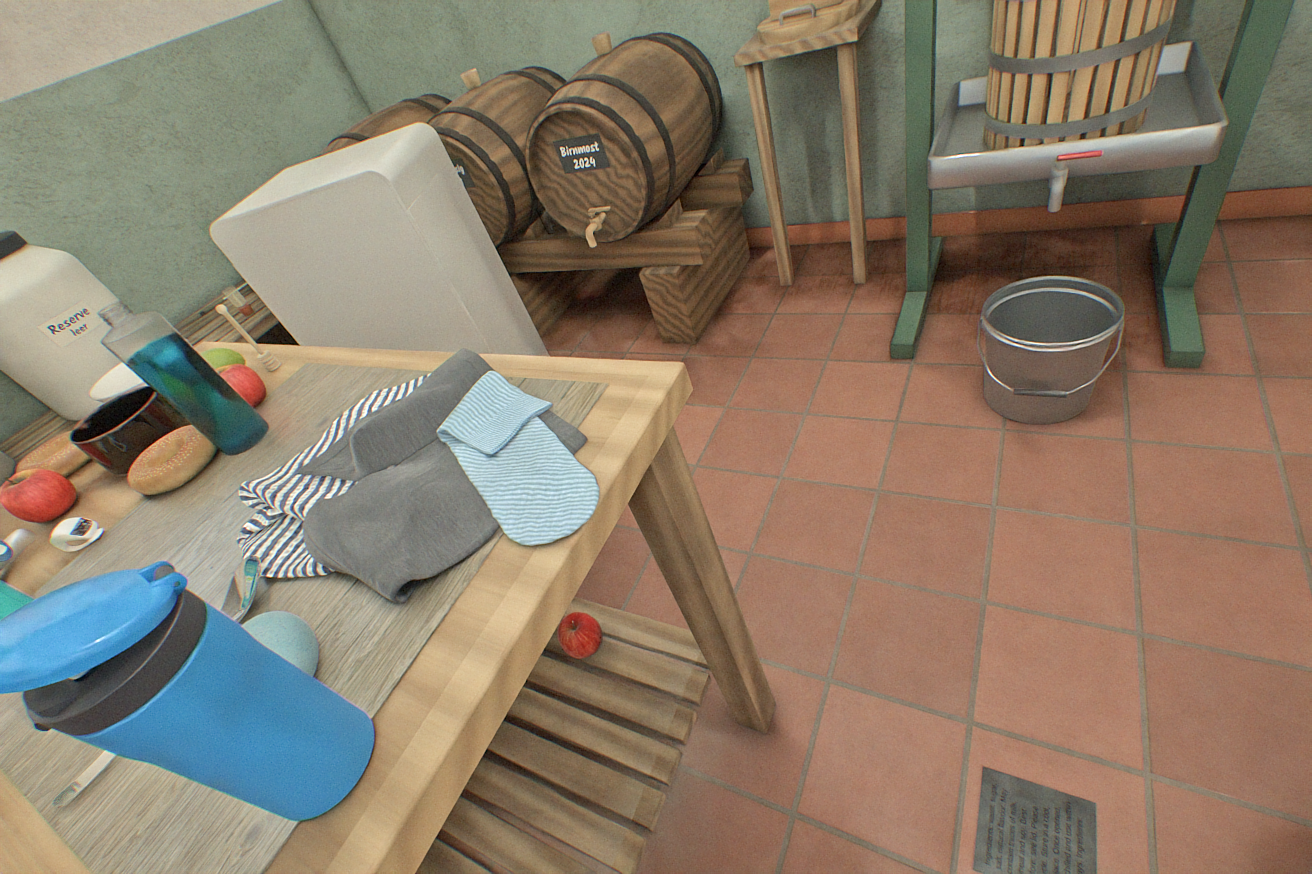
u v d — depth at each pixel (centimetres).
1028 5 118.7
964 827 91.7
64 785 44.7
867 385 166.9
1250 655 96.7
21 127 181.6
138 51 203.2
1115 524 118.4
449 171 168.7
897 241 215.1
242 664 31.3
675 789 107.4
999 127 137.4
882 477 143.0
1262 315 144.3
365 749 38.4
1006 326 147.0
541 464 53.8
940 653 110.7
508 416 60.2
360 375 79.5
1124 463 127.2
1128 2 112.6
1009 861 87.2
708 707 116.1
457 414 59.7
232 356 88.4
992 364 138.9
